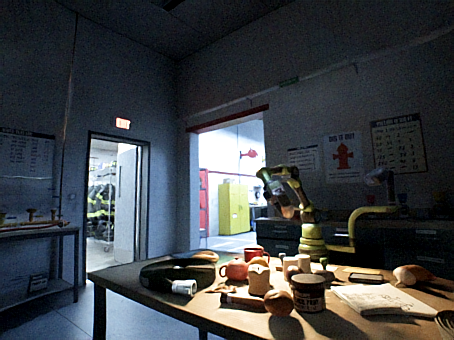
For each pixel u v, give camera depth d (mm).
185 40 4471
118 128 3973
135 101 4315
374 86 2822
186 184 4649
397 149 2616
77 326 2211
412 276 771
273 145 3572
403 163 2569
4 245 2785
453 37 2447
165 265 989
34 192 3031
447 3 2523
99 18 3780
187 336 2026
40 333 2186
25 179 2972
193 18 3920
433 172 2406
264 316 626
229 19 3971
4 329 2402
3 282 2776
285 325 573
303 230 1258
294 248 2686
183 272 884
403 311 598
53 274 3086
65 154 3370
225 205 8159
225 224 8085
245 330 557
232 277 907
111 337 2004
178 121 4824
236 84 4116
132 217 4415
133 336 2019
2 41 3007
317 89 3249
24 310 2671
